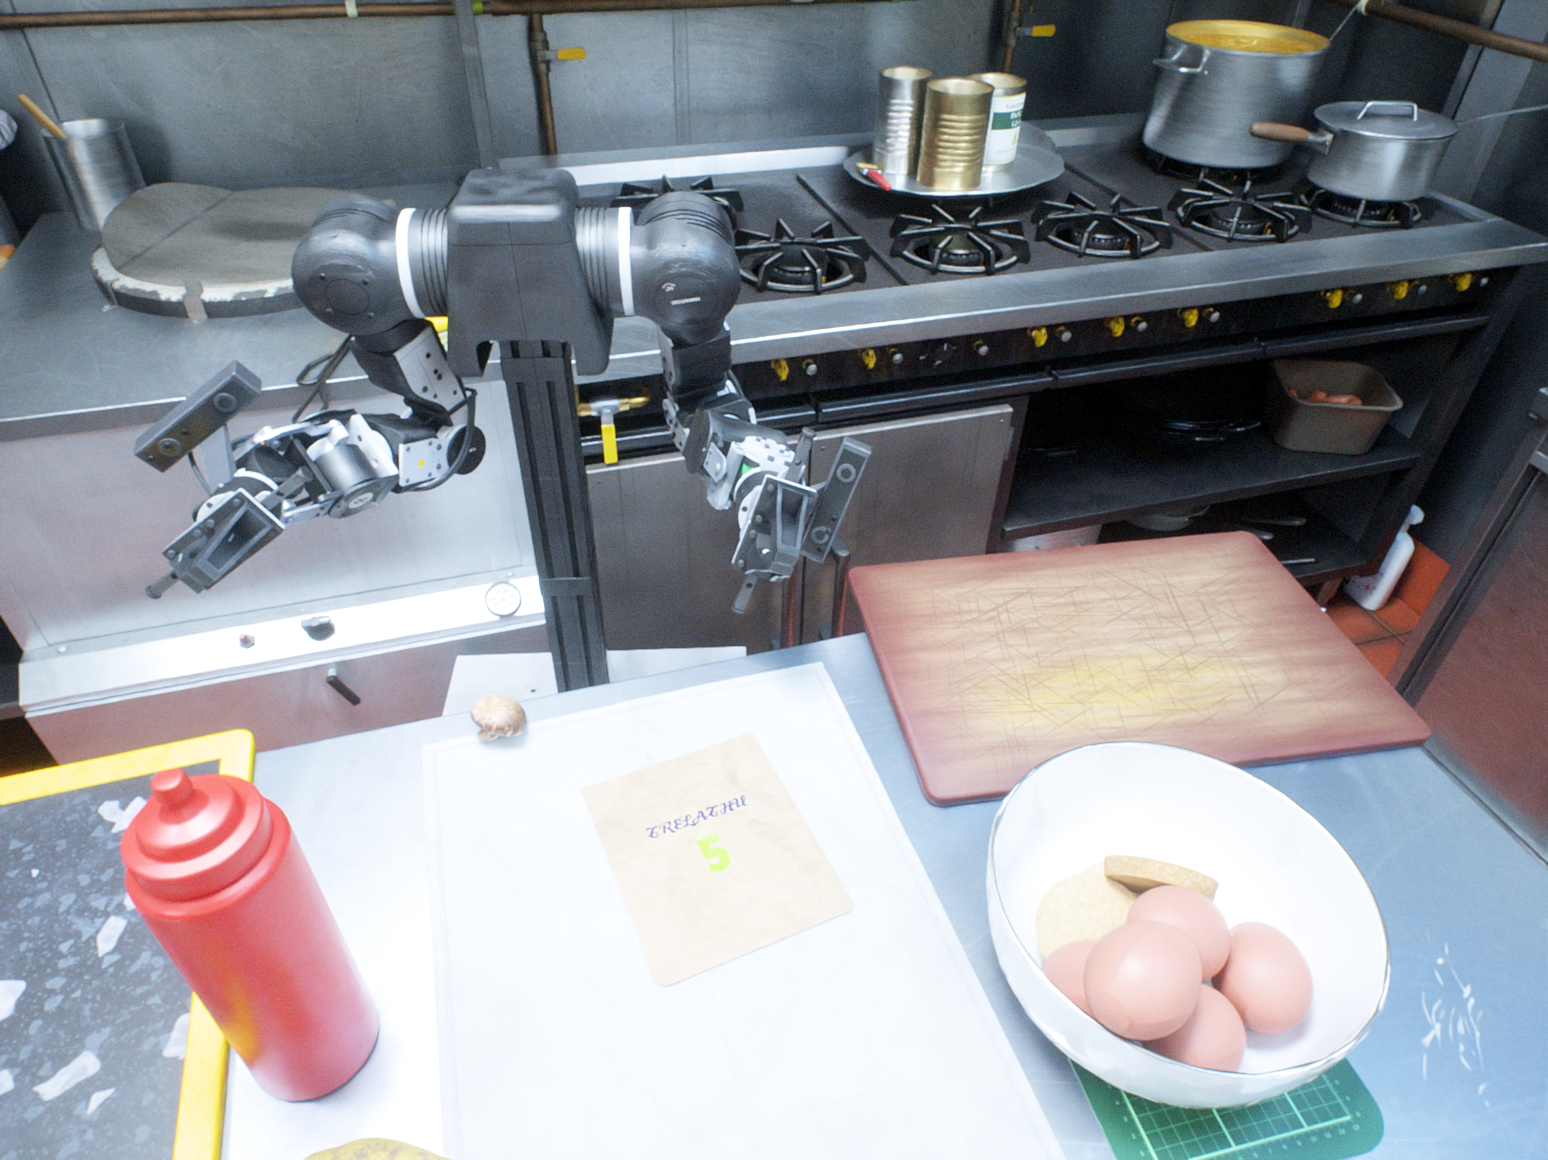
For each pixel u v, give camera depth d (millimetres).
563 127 2041
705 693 888
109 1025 635
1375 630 2328
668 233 902
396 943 697
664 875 740
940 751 825
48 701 1423
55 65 1739
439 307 929
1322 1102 621
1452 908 732
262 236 1658
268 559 1483
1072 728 847
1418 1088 631
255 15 1748
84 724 1455
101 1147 579
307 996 560
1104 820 748
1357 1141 604
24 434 1268
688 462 1025
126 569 1427
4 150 1792
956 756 821
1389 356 2118
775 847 761
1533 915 729
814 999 670
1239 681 894
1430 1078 636
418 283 904
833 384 1569
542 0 1847
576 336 935
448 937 700
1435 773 831
